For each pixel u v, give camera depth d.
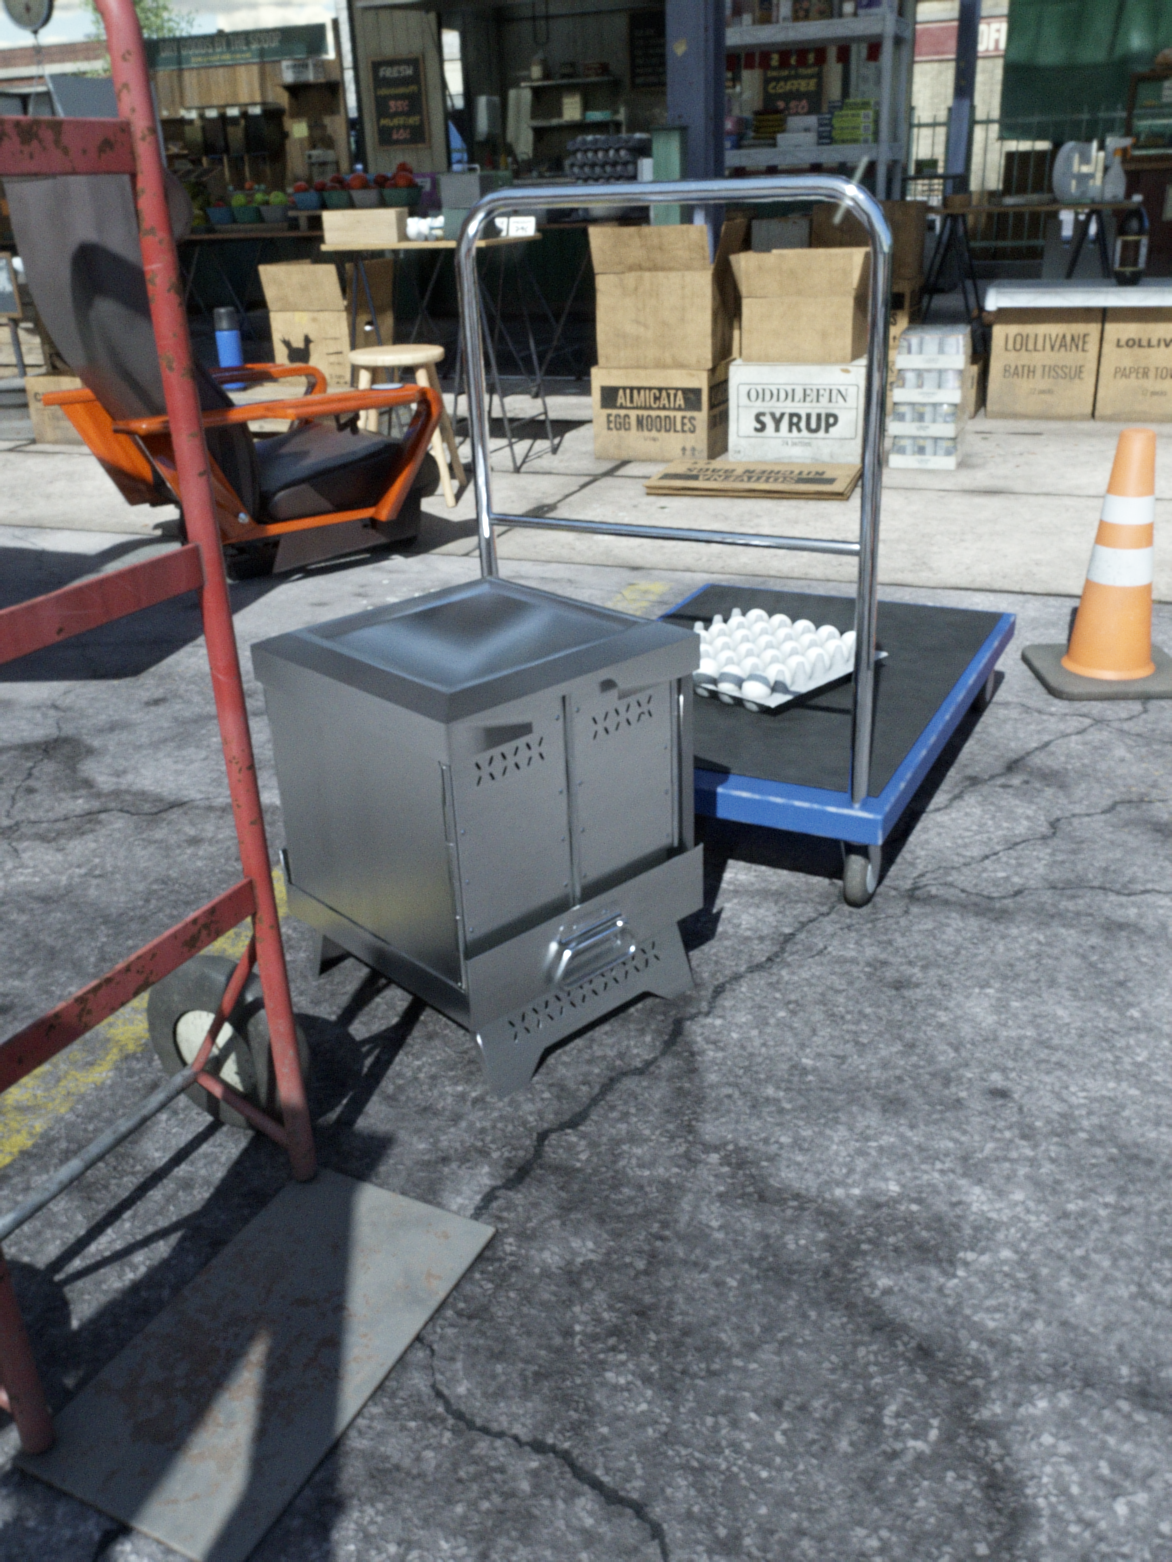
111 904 1.866
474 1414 1.069
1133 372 4.860
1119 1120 1.363
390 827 1.378
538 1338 1.136
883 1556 0.946
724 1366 1.102
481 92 11.437
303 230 5.905
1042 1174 1.295
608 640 1.402
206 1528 0.979
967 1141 1.343
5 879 1.948
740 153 5.487
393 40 9.501
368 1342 1.131
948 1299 1.157
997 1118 1.374
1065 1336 1.116
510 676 1.316
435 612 1.549
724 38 4.827
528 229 4.498
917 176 9.865
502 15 11.505
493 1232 1.245
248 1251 1.233
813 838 1.965
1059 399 4.988
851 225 5.028
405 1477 1.019
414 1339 1.137
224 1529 0.978
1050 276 5.589
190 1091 1.403
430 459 3.521
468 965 1.347
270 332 9.420
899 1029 1.522
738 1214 1.262
